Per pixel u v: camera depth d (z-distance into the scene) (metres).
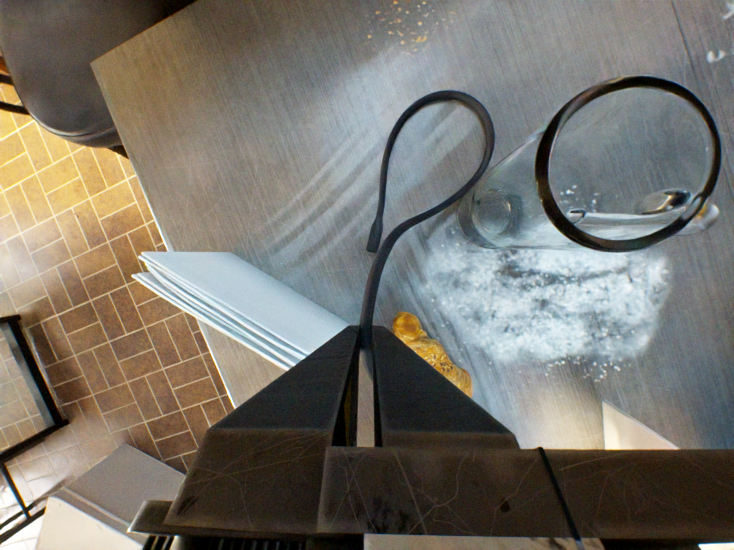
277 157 0.241
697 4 0.198
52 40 0.420
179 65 0.242
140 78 0.247
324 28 0.227
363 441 0.260
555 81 0.213
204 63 0.240
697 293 0.218
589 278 0.225
